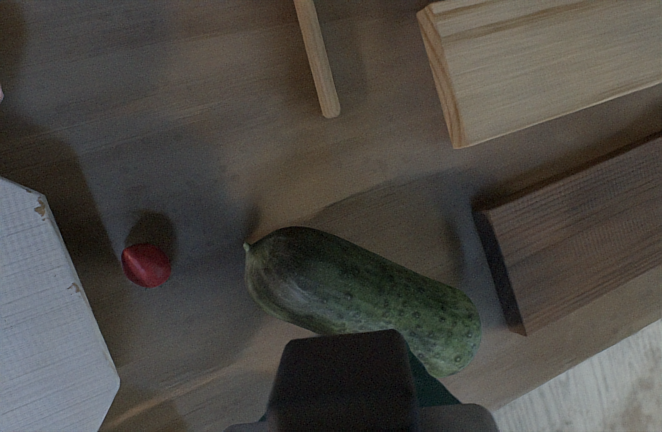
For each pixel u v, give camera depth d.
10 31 0.266
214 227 0.302
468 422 0.134
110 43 0.282
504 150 0.368
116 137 0.284
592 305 0.397
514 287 0.350
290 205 0.317
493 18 0.339
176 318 0.297
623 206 0.380
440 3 0.326
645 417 1.510
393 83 0.338
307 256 0.269
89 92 0.279
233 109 0.304
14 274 0.239
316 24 0.309
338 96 0.326
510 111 0.346
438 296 0.301
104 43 0.281
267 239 0.280
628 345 1.482
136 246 0.266
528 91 0.350
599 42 0.369
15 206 0.238
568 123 0.386
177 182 0.295
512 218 0.348
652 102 0.413
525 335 0.356
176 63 0.293
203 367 0.302
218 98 0.301
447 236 0.354
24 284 0.240
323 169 0.324
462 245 0.358
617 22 0.374
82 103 0.278
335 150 0.326
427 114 0.347
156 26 0.289
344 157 0.328
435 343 0.293
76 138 0.278
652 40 0.386
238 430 0.143
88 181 0.280
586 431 1.438
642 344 1.499
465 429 0.132
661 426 1.532
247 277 0.281
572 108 0.363
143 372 0.292
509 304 0.359
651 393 1.515
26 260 0.240
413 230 0.345
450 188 0.354
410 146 0.343
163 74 0.291
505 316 0.368
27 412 0.242
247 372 0.311
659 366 1.523
